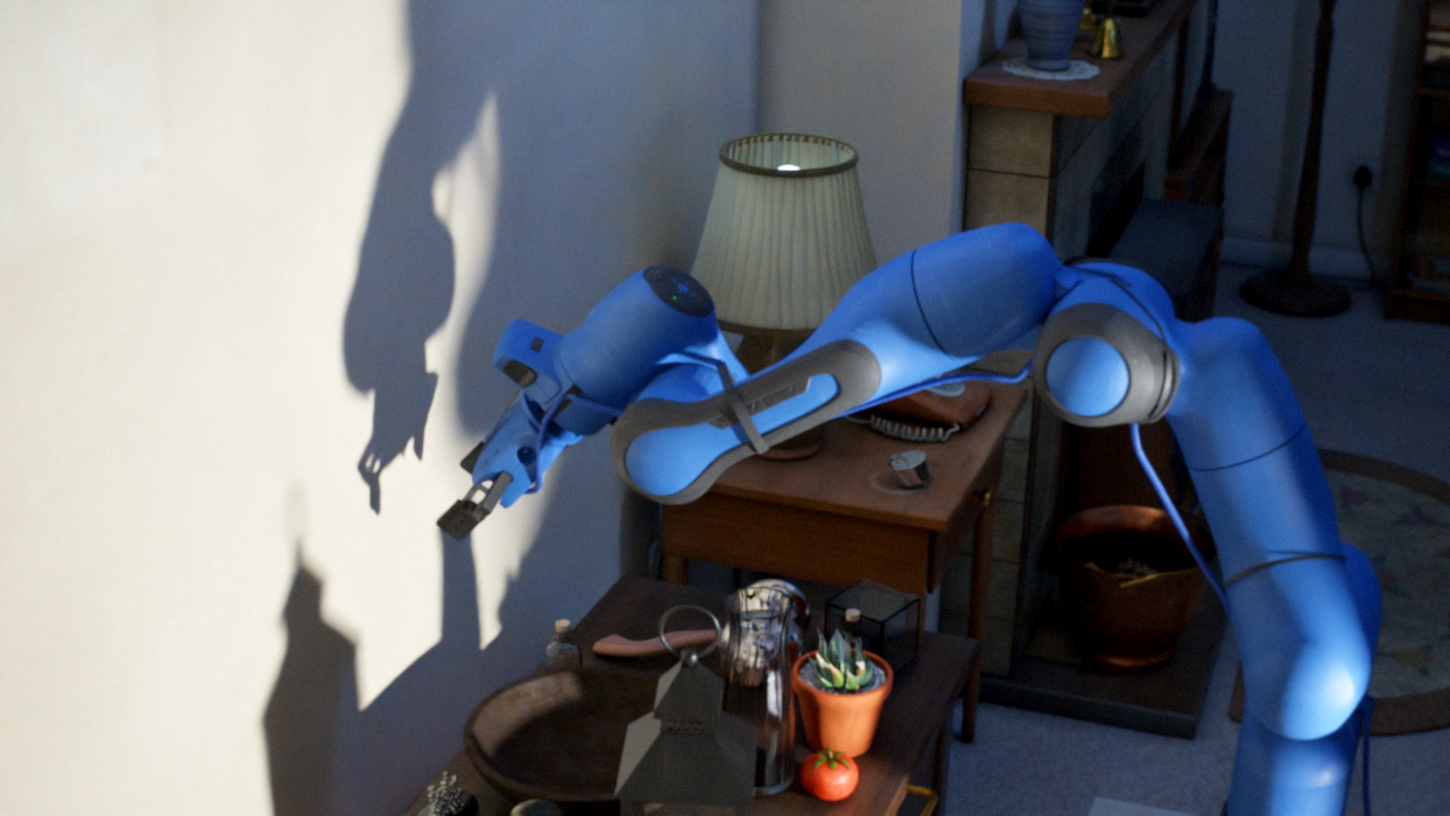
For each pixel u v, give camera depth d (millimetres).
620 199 2483
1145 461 1664
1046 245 1689
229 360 1701
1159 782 3015
